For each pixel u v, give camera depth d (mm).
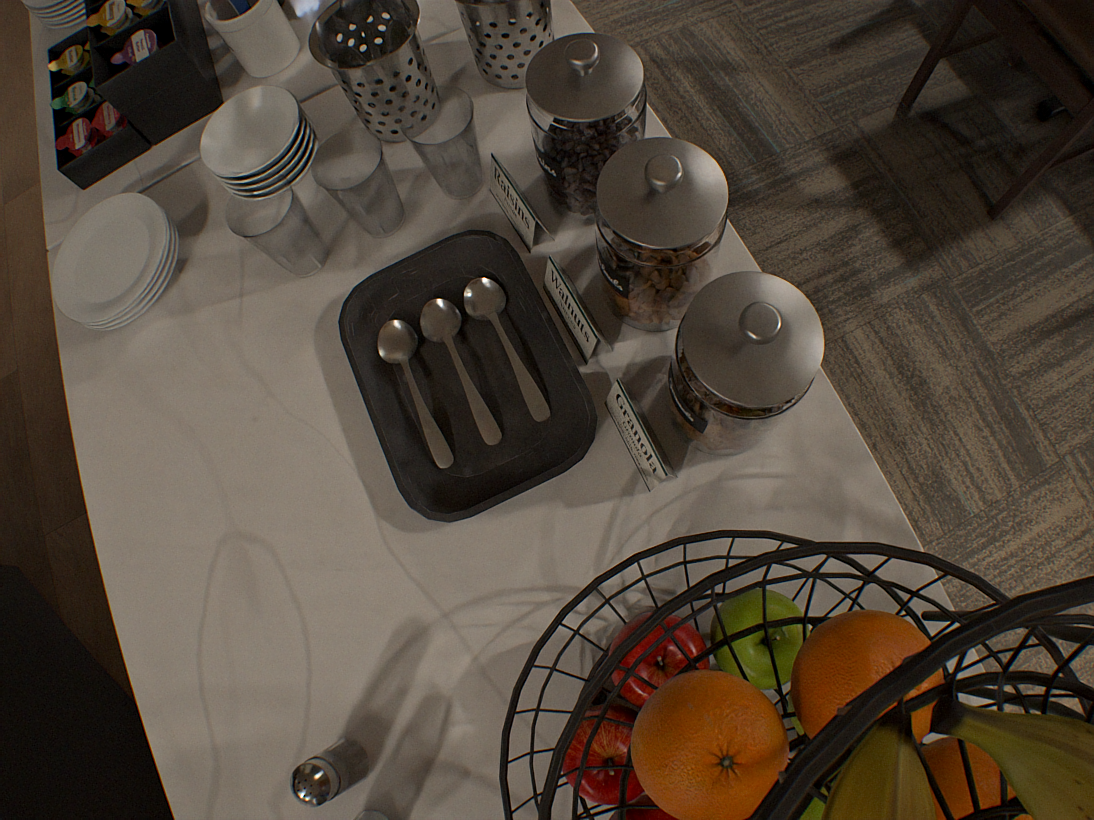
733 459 573
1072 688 171
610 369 609
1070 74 1121
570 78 509
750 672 443
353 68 578
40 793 967
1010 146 1546
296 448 625
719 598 326
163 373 668
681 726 277
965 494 1333
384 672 559
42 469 1629
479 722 538
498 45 650
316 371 645
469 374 620
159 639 589
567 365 592
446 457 597
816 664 289
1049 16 1121
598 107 502
